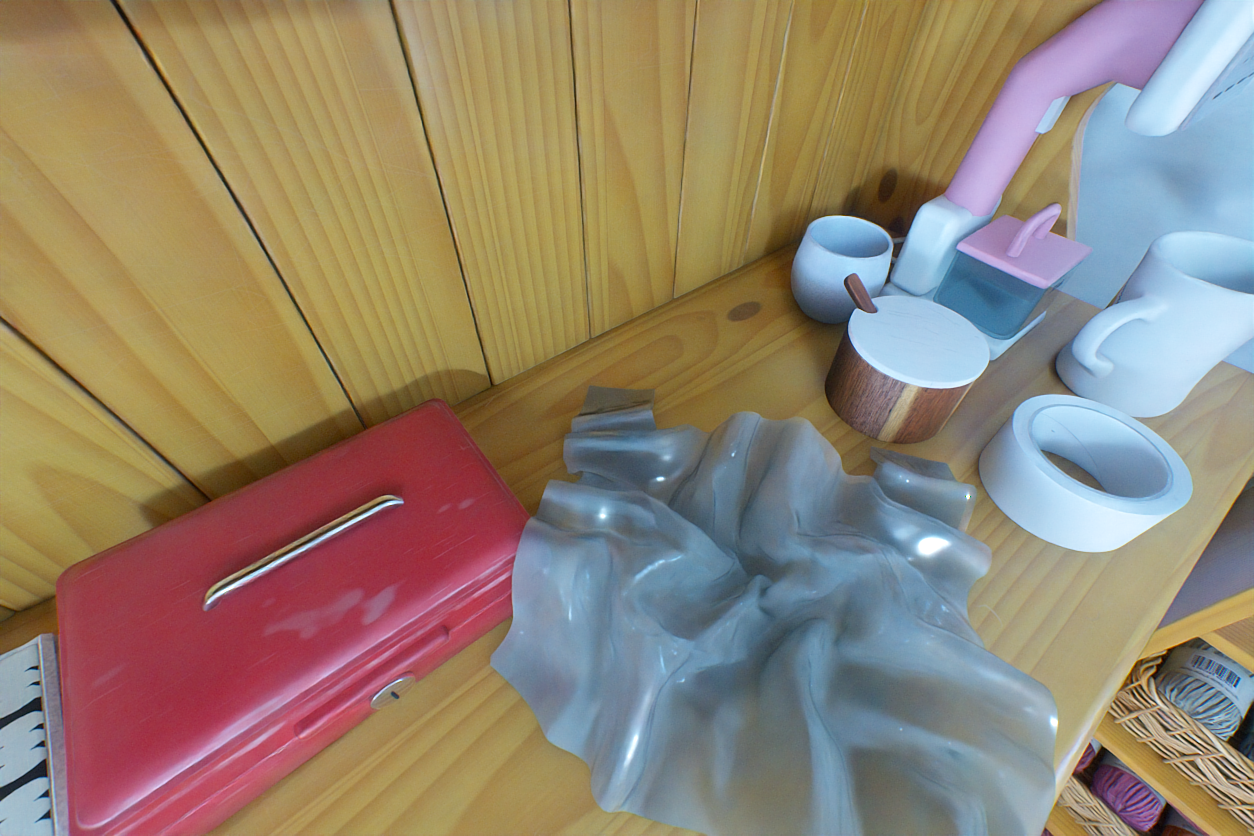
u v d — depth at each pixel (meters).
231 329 0.295
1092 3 0.431
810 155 0.538
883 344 0.393
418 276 0.346
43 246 0.232
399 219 0.317
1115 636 0.325
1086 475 0.405
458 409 0.432
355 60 0.259
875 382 0.391
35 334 0.247
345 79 0.261
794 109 0.481
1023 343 0.507
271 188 0.268
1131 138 0.689
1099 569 0.354
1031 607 0.335
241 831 0.254
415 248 0.334
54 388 0.263
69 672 0.235
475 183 0.333
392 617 0.250
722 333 0.505
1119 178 0.714
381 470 0.304
